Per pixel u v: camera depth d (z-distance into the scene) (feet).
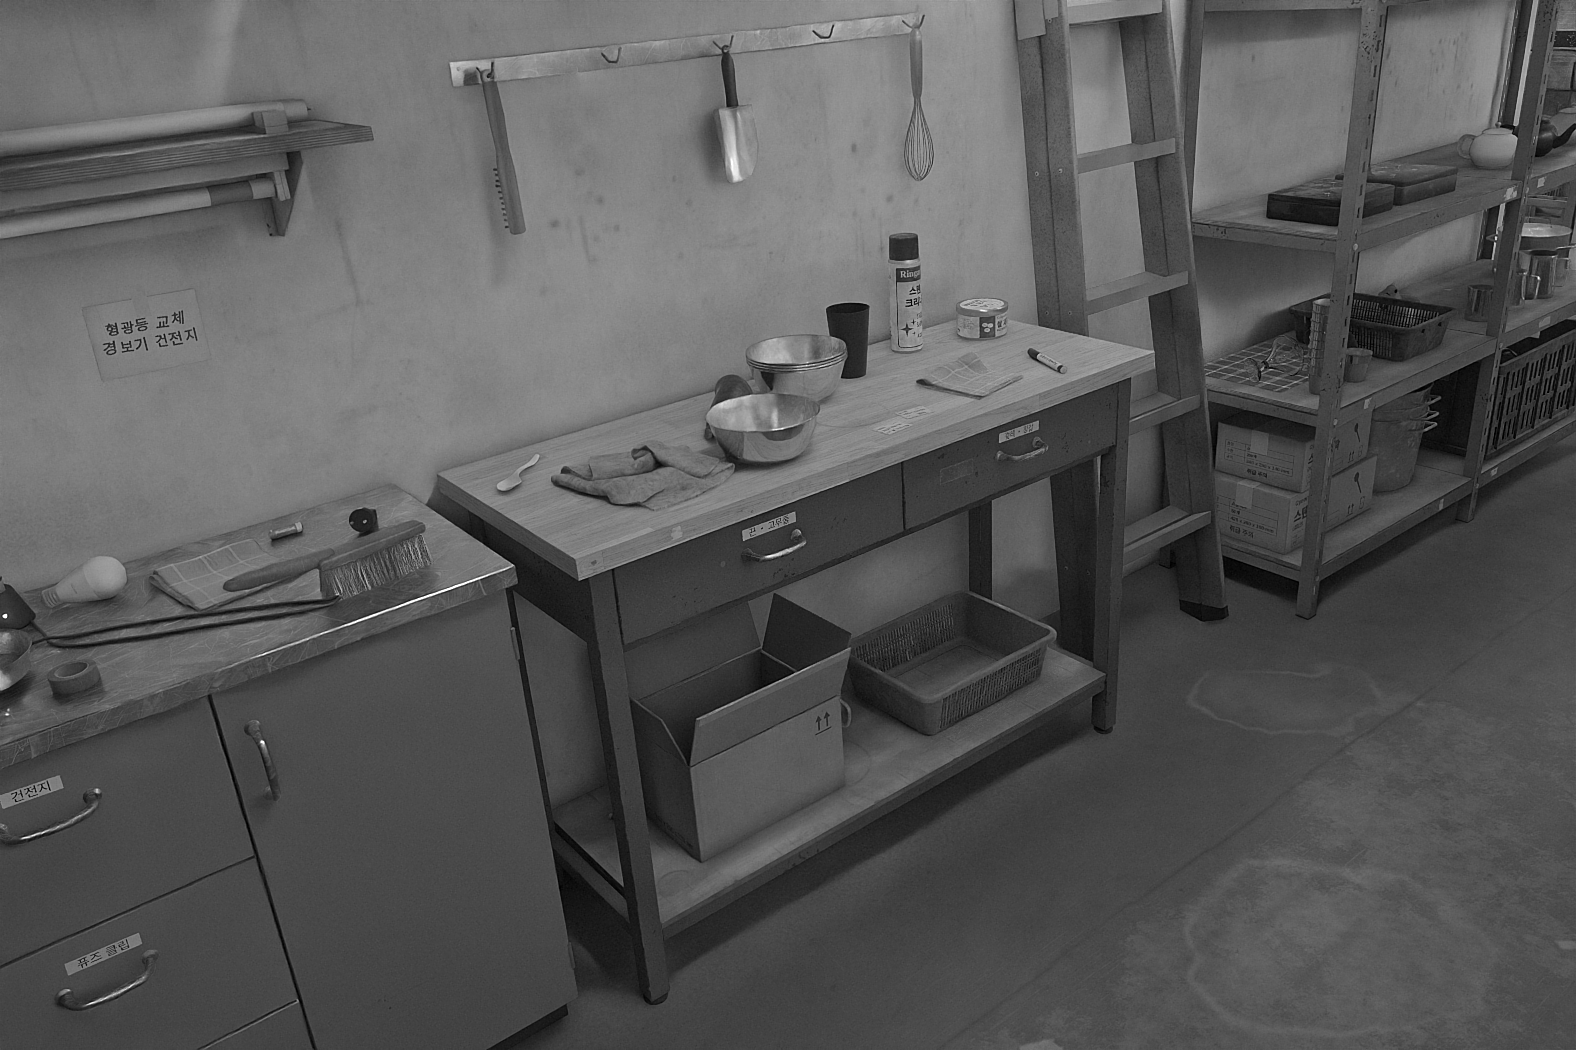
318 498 6.612
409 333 6.663
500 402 7.107
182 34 5.620
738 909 7.780
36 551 5.850
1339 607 10.723
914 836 8.311
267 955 5.592
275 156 5.515
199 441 6.160
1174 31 9.783
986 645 9.426
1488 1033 6.537
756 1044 6.794
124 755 4.953
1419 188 10.196
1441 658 9.877
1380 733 9.018
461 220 6.663
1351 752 8.834
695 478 6.453
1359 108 8.924
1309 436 10.469
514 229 6.637
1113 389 8.102
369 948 5.913
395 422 6.755
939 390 7.650
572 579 6.199
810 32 7.680
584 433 7.377
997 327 8.562
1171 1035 6.663
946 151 8.663
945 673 9.164
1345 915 7.384
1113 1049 6.604
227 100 5.808
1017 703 8.736
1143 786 8.638
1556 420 12.956
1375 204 9.828
